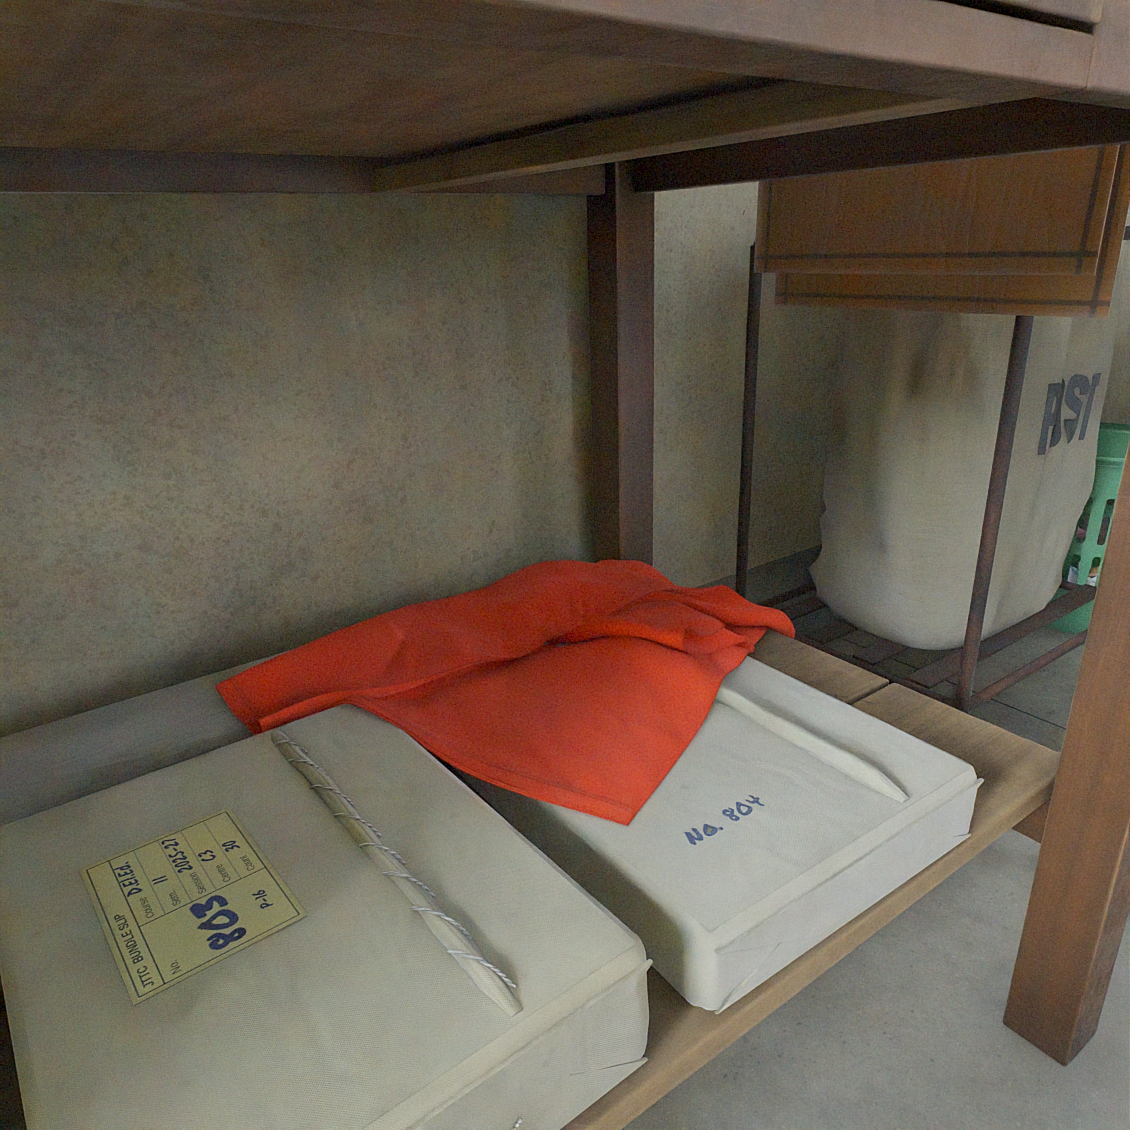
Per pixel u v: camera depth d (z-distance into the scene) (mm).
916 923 735
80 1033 327
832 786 486
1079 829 551
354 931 371
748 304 924
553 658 641
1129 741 511
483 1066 312
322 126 446
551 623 718
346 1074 306
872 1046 625
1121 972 680
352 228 697
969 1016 647
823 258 720
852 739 530
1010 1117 572
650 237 798
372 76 322
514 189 719
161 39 257
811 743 518
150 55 277
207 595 712
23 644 640
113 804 464
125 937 371
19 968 358
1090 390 890
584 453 908
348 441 747
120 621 676
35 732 576
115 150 546
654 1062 382
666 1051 387
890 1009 655
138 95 343
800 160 622
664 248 893
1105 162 535
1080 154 545
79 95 339
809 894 416
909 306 699
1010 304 632
